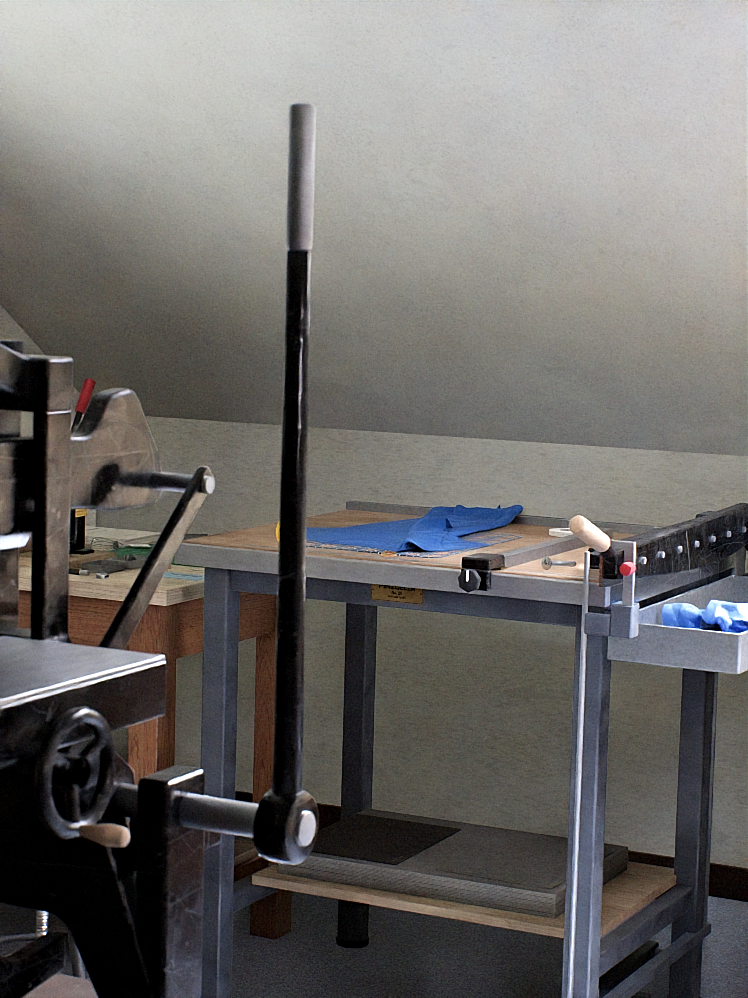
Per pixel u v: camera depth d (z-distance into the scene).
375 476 5.349
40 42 4.246
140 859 1.847
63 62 4.285
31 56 4.298
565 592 3.640
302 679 1.800
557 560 3.864
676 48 3.724
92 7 4.094
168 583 4.146
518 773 5.242
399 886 4.079
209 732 4.043
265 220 4.602
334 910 4.849
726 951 4.636
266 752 4.599
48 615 1.875
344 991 4.315
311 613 5.459
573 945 3.674
